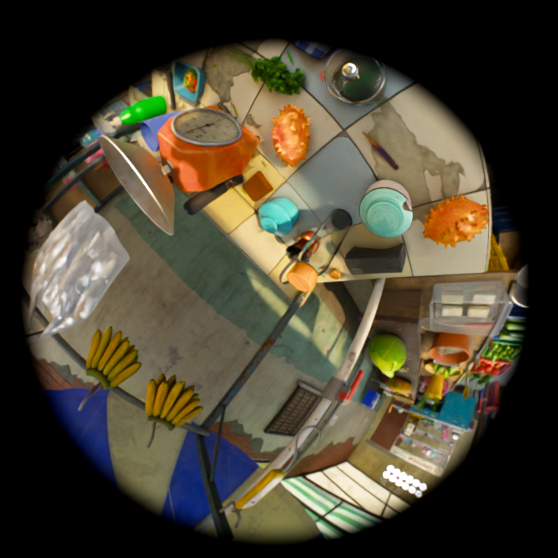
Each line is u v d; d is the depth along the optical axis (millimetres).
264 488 139
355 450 2607
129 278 709
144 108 164
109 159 139
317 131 191
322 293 1561
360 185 242
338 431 1951
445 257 209
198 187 297
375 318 484
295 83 109
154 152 299
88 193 373
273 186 378
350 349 346
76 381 408
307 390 1414
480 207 79
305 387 1365
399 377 753
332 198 311
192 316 935
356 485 1385
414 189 172
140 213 717
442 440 992
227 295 1064
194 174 246
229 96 171
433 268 250
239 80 130
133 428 437
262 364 1200
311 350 1485
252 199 445
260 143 271
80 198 419
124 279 689
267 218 378
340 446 2095
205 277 984
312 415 282
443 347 460
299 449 1461
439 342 463
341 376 311
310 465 1628
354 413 2193
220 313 1036
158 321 812
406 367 570
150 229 769
